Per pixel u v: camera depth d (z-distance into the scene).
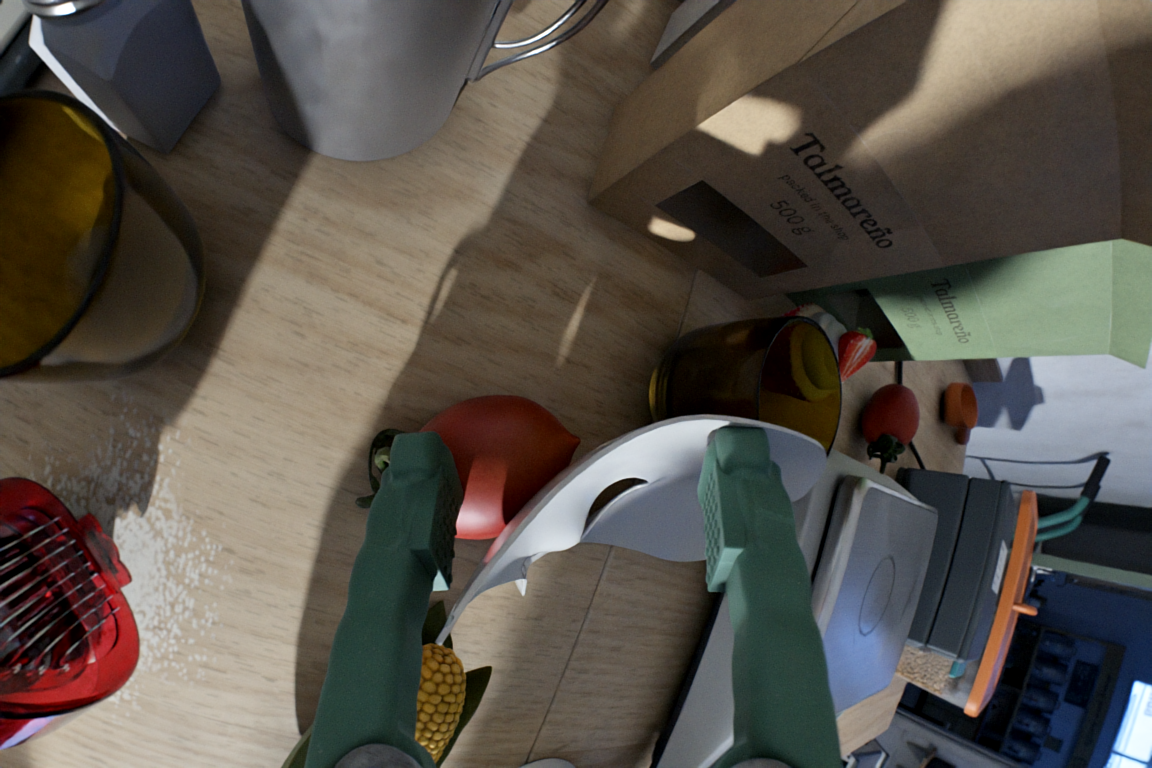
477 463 0.135
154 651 0.122
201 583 0.136
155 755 0.113
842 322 0.294
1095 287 0.128
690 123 0.147
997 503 0.278
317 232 0.163
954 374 0.534
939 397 0.489
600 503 0.222
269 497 0.152
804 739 0.051
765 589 0.079
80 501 0.114
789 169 0.145
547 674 0.206
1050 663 2.347
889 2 0.071
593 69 0.227
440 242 0.187
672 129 0.159
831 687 0.194
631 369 0.232
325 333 0.165
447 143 0.188
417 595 0.091
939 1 0.062
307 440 0.161
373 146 0.158
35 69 0.088
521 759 0.198
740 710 0.065
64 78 0.082
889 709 0.478
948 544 0.304
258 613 0.146
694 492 0.196
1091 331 0.150
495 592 0.195
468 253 0.193
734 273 0.247
